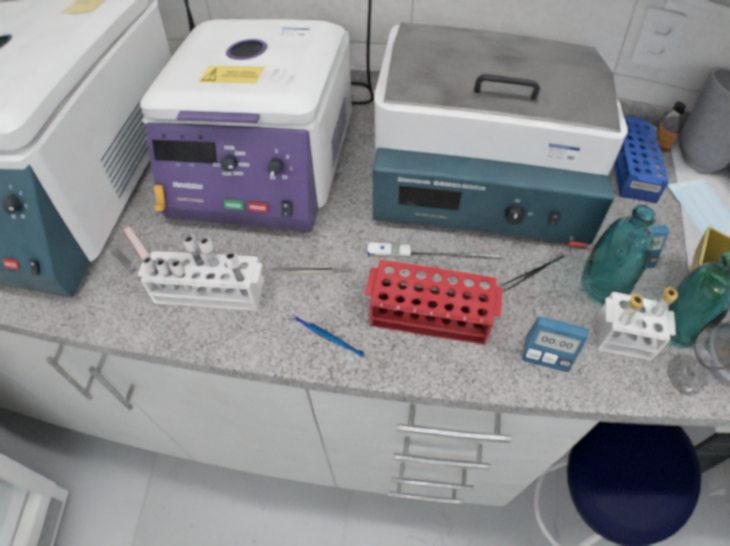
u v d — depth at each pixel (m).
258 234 0.823
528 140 0.706
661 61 0.880
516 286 0.768
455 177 0.724
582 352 0.704
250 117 0.676
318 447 1.045
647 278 0.776
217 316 0.737
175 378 0.845
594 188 0.714
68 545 1.297
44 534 1.224
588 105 0.692
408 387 0.677
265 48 0.748
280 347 0.710
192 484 1.438
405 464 1.063
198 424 1.055
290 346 0.711
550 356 0.674
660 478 0.968
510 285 0.769
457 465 0.873
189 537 1.345
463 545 1.347
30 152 0.585
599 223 0.751
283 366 0.693
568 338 0.646
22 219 0.638
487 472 1.046
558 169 0.735
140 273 0.709
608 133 0.680
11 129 0.549
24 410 1.372
